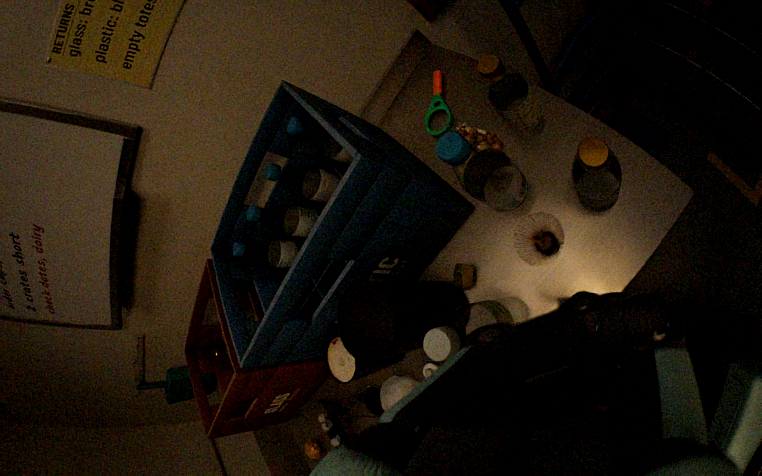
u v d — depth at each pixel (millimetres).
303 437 729
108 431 887
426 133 565
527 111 345
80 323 531
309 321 437
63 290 454
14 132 229
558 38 777
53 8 174
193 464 1067
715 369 427
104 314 570
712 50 478
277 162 622
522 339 98
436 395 80
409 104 605
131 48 310
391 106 643
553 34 754
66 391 624
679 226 743
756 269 465
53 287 431
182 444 1119
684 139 724
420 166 474
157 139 439
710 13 382
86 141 343
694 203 698
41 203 332
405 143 600
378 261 423
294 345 465
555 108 389
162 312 703
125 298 599
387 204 349
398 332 318
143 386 803
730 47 405
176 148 473
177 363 882
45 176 316
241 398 515
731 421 95
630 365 75
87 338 583
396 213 370
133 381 808
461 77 519
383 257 422
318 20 454
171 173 498
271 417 682
